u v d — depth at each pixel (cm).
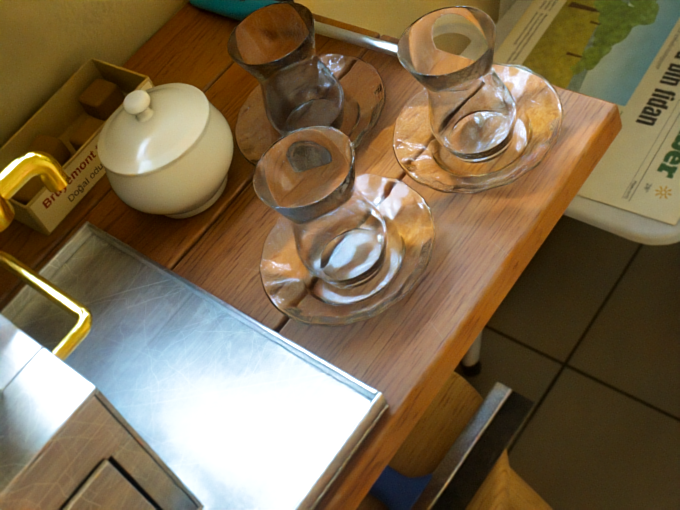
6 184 52.9
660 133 102.1
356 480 56.3
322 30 82.2
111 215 76.8
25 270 57.3
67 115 85.3
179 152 69.3
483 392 138.6
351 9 111.3
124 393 64.4
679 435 126.1
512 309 146.4
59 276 73.5
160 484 50.9
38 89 85.1
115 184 71.4
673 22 112.4
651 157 100.4
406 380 59.1
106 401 47.0
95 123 81.3
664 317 138.0
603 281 145.0
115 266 72.5
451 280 63.1
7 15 81.5
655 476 123.5
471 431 89.1
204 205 73.9
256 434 59.4
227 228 72.1
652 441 126.7
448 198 67.8
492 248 63.8
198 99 72.5
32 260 76.0
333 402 59.3
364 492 57.1
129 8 90.0
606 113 68.6
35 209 75.8
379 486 87.2
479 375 140.7
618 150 102.3
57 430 45.3
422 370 59.3
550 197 65.2
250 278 68.2
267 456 58.1
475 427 89.2
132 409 63.3
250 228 71.4
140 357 66.0
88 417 46.4
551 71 113.0
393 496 86.4
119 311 69.4
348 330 62.9
